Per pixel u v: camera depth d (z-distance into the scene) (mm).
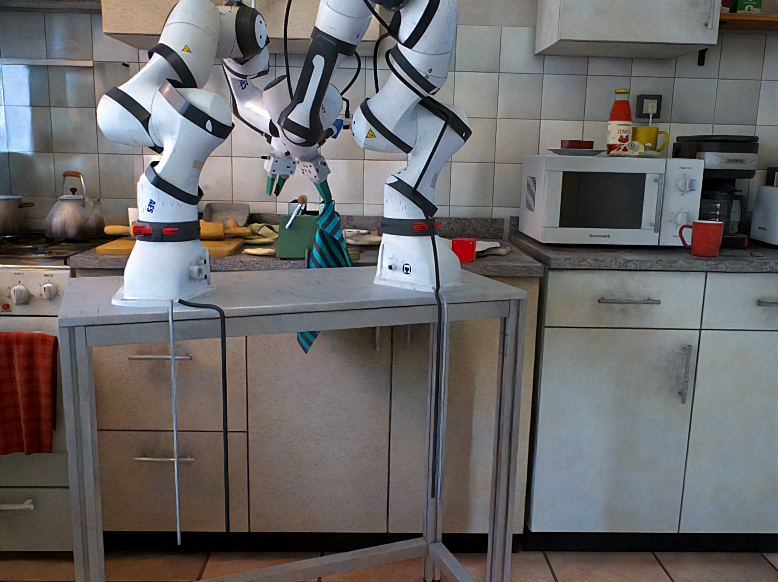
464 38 2364
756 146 2131
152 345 1927
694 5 2060
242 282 1509
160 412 1964
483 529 2060
